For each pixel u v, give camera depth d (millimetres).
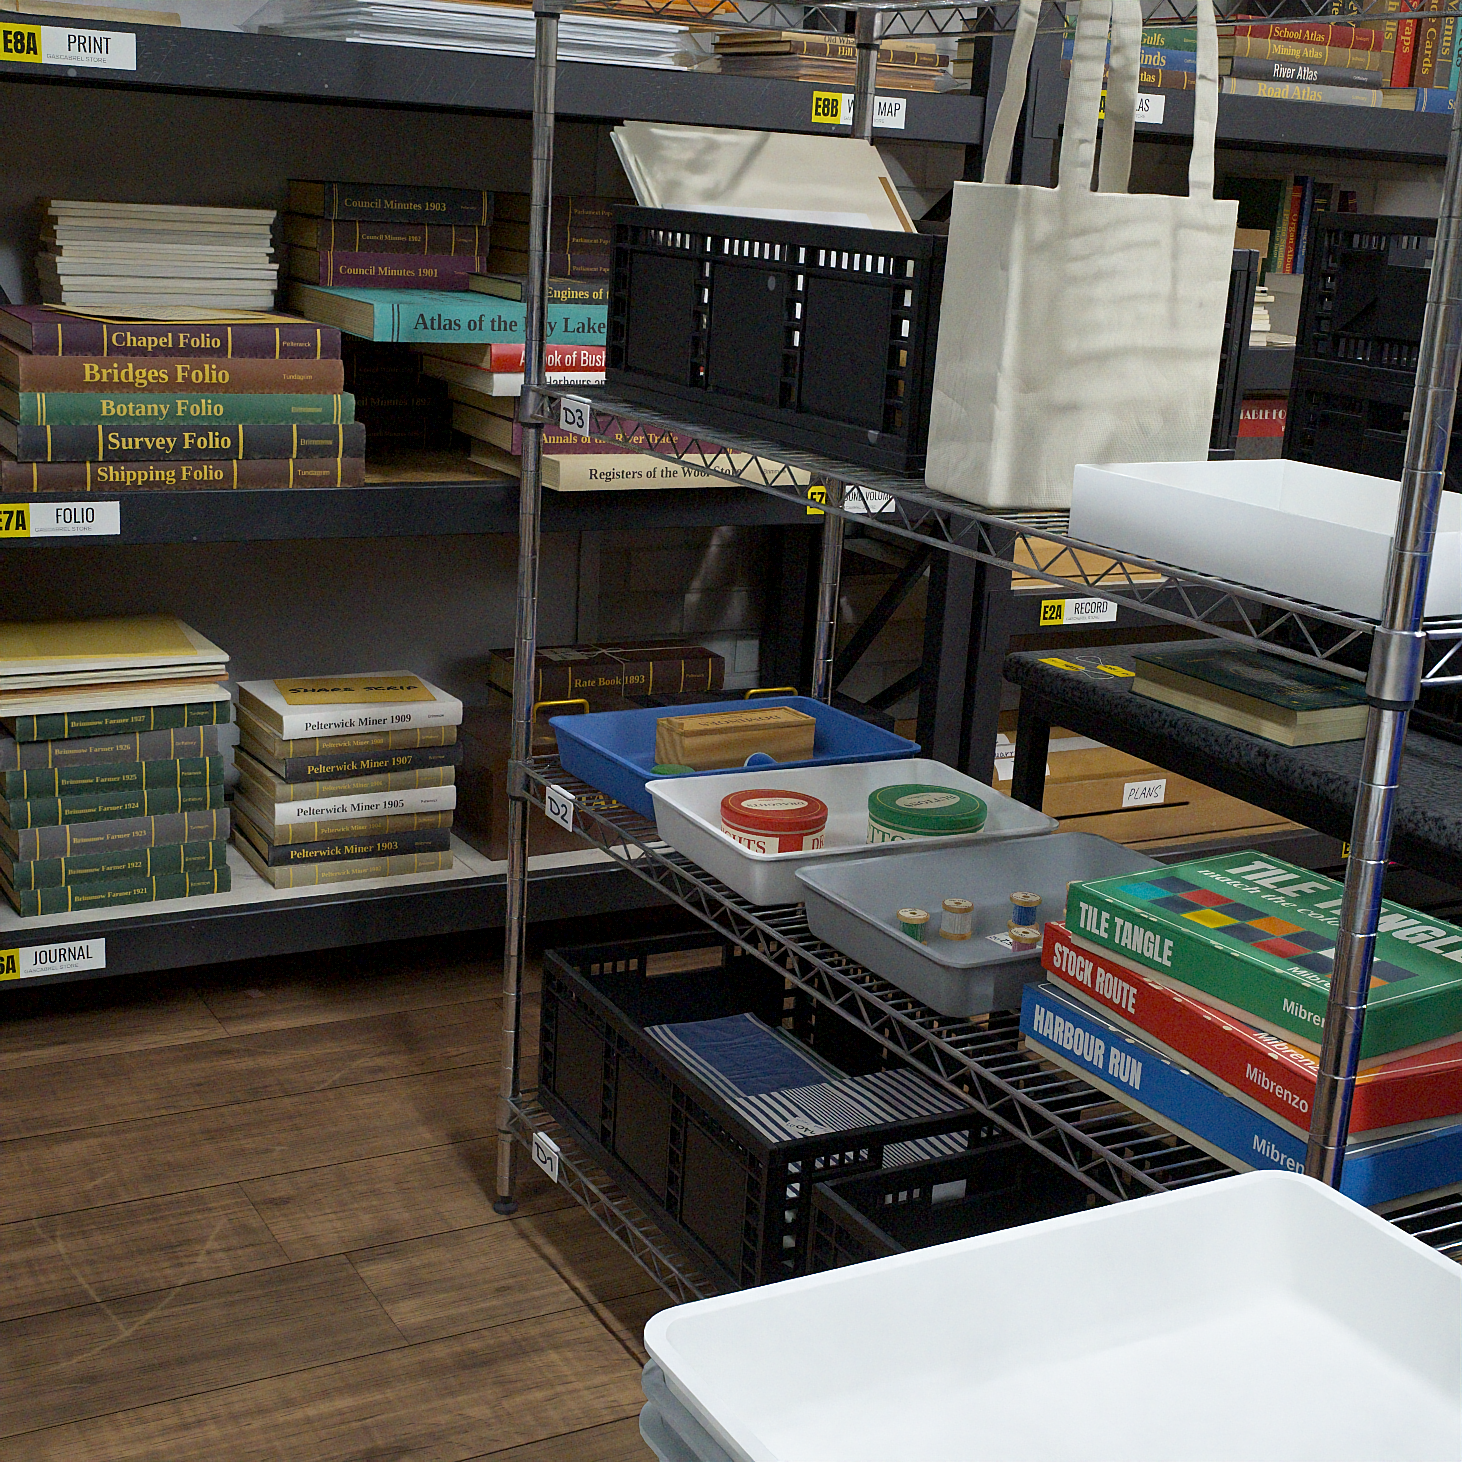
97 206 3175
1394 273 2309
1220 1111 1593
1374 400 2348
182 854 3155
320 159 3529
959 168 4141
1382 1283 995
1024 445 1685
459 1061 3148
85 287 3186
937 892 2110
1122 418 1704
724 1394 898
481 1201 2731
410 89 2940
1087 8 1606
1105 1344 990
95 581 3525
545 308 2415
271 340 2945
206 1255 2558
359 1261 2566
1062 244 1645
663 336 2195
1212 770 2320
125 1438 2190
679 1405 856
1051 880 2182
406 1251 2596
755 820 2194
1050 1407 936
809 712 2683
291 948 3183
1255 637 1427
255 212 3284
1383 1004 1510
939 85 3748
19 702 2971
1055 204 1634
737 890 2121
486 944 3623
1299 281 4200
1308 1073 1510
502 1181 2691
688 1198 2272
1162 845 4069
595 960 2611
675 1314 885
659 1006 2673
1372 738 1338
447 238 3420
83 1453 2161
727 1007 2722
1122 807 3995
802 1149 2114
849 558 4159
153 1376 2302
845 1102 2395
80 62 2722
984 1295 962
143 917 3087
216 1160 2797
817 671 2732
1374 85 3878
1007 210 1652
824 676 2731
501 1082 2661
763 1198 2112
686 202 2264
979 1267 959
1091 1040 1715
